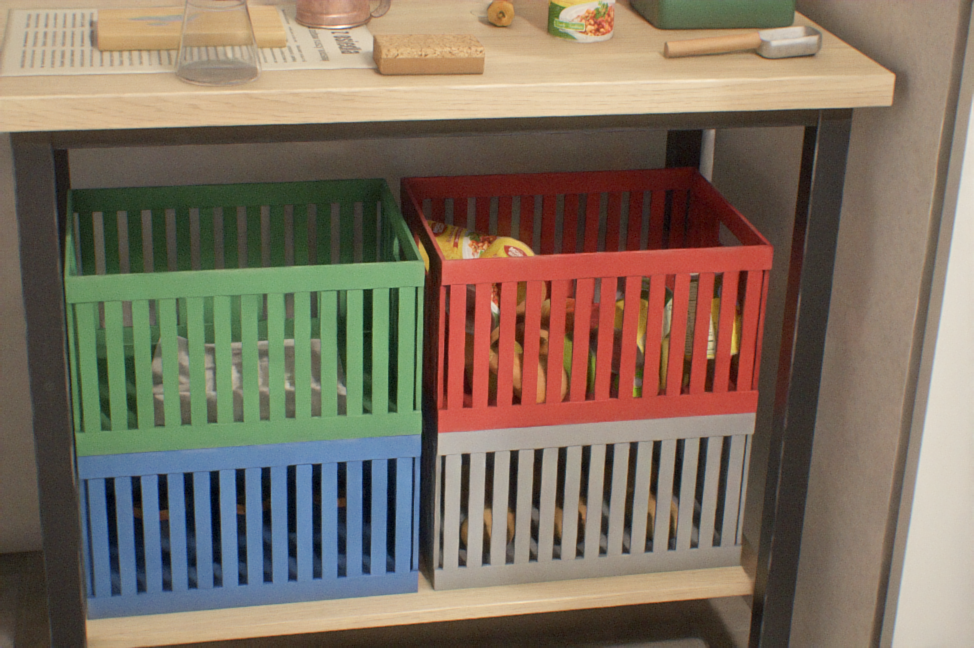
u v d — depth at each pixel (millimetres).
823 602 2206
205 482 2036
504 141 2456
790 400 2048
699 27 2028
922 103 1862
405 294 1993
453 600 2143
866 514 2061
